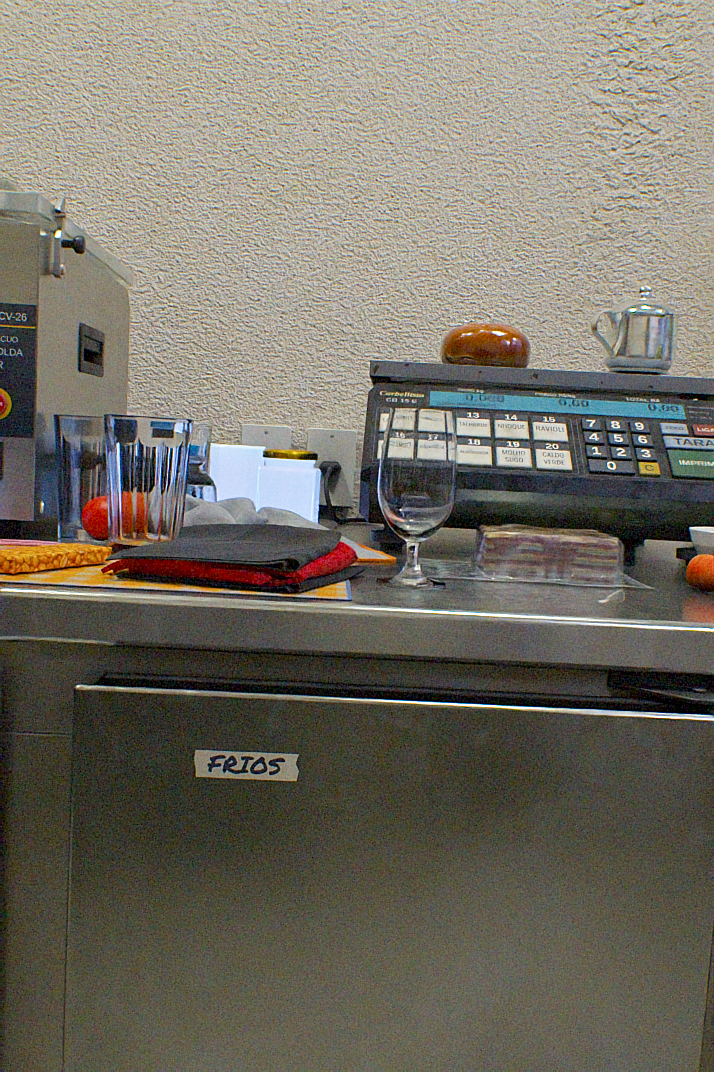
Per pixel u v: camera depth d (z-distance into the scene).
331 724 0.740
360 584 0.897
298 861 0.750
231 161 1.644
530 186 1.661
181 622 0.777
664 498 1.150
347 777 0.745
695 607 0.874
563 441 1.198
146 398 1.679
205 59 1.627
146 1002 0.758
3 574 0.825
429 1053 0.768
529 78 1.643
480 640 0.785
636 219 1.671
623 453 1.183
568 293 1.680
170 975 0.757
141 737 0.737
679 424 1.227
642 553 1.335
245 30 1.624
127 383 1.545
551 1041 0.770
